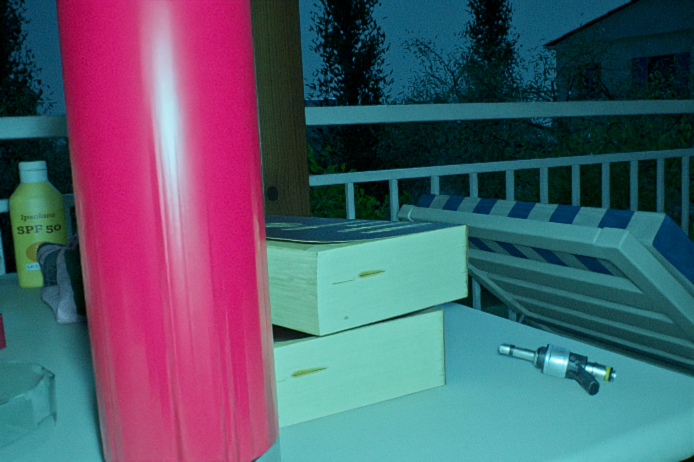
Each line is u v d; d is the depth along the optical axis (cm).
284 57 122.7
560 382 42.3
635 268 79.5
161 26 25.7
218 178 27.4
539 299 121.4
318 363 38.6
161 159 26.3
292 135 124.9
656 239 77.9
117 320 27.5
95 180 26.9
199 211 27.0
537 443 34.1
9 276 92.6
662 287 81.2
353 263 38.2
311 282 36.7
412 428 36.8
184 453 27.9
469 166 147.8
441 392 41.8
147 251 26.7
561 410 38.0
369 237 40.1
